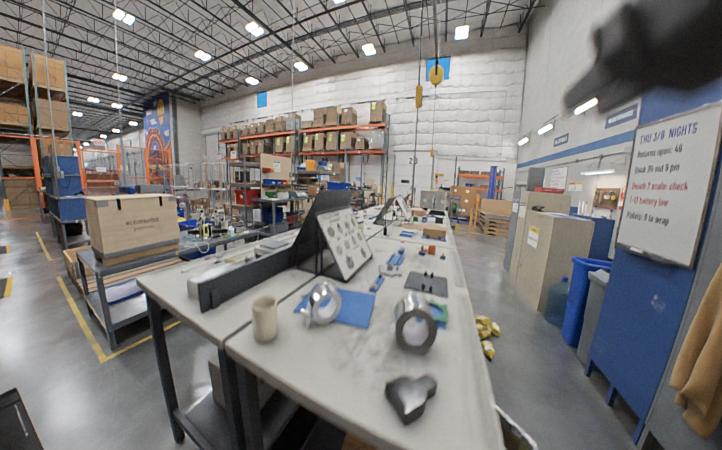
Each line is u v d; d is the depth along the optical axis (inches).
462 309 32.06
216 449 34.67
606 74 5.49
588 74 6.73
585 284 68.67
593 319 61.83
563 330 78.08
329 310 28.58
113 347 61.75
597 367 61.09
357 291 36.40
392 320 29.13
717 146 29.11
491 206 302.02
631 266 48.07
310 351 22.97
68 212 130.03
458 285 40.22
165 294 31.25
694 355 27.26
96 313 65.89
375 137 537.25
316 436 38.69
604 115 7.55
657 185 41.74
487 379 19.67
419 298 24.29
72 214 132.12
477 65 458.64
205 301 27.90
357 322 28.14
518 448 39.35
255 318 23.05
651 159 43.58
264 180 193.84
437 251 61.55
